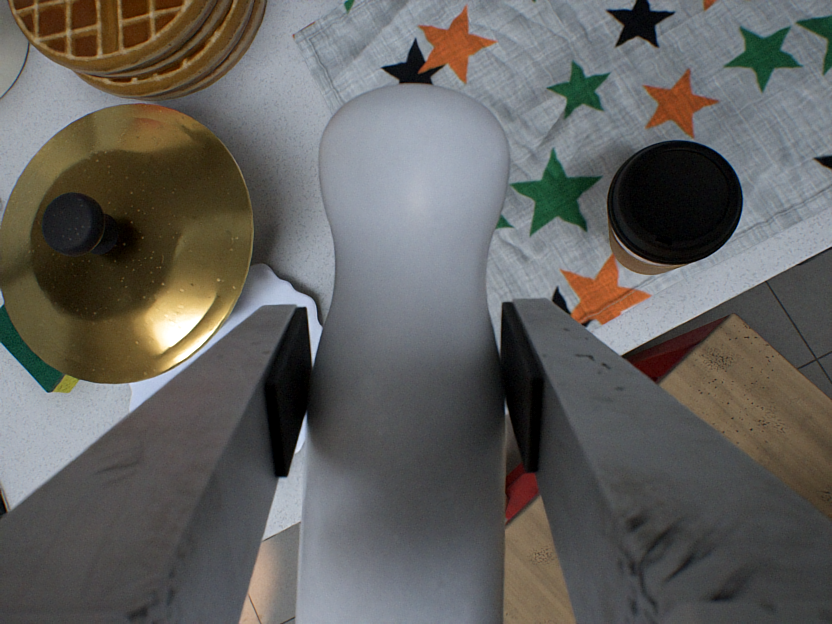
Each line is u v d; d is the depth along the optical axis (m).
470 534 0.105
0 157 0.548
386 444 0.103
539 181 0.449
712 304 0.418
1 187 0.544
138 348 0.396
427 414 0.104
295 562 1.339
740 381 0.532
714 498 0.065
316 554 0.108
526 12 0.464
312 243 0.481
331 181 0.116
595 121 0.445
